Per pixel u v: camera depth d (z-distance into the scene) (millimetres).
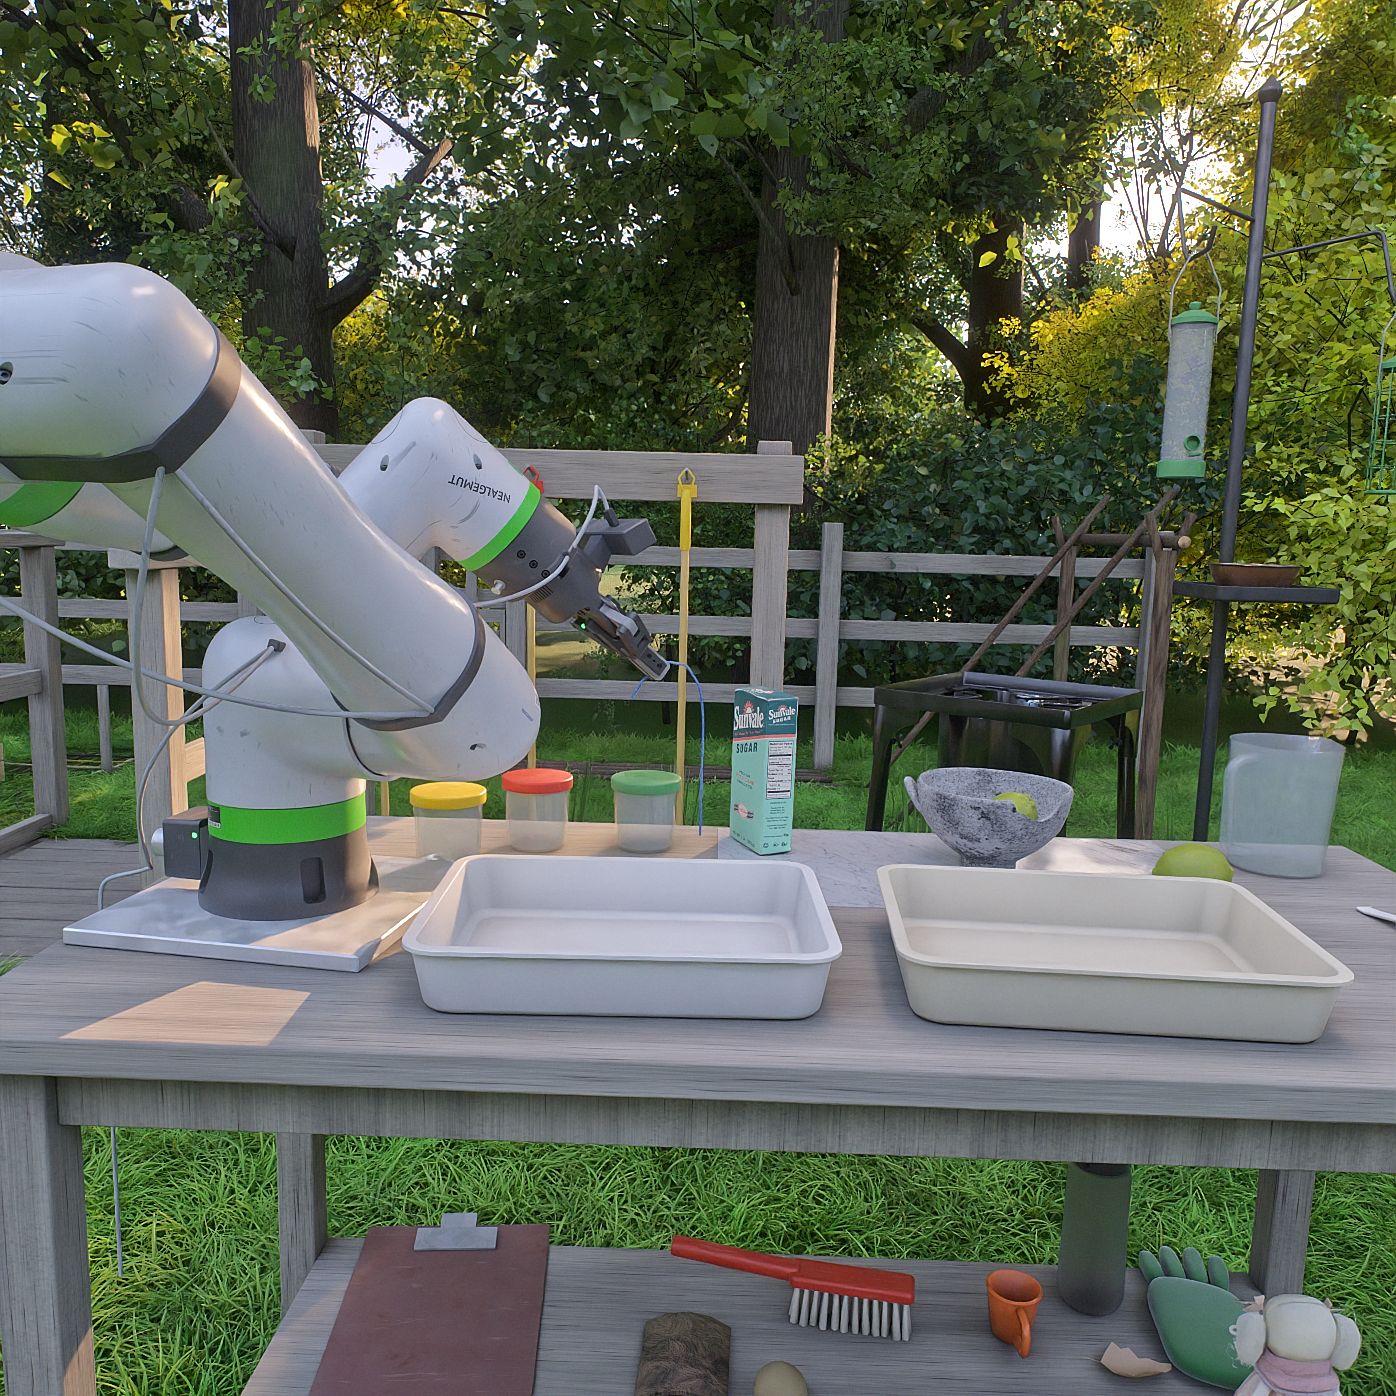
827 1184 1885
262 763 962
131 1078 779
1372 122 8141
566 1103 820
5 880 3470
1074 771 2237
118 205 10100
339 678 804
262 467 647
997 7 6604
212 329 619
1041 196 7864
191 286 6550
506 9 5318
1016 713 2064
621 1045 788
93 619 7008
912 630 5365
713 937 990
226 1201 1831
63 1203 843
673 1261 1407
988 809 1147
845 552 5319
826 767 5379
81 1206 867
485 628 885
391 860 1155
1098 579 4142
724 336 6973
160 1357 1477
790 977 820
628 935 990
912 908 1039
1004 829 1151
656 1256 1416
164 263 6431
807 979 822
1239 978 796
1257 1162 814
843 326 9224
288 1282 1401
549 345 7899
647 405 9339
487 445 1048
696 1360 1212
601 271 6757
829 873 1196
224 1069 775
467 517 1032
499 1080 772
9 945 2952
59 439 589
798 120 6515
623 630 1106
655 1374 1195
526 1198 1878
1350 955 998
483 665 867
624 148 6700
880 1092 766
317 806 985
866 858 1255
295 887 979
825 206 6015
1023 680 2467
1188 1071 772
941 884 1037
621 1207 1851
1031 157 7732
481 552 1053
